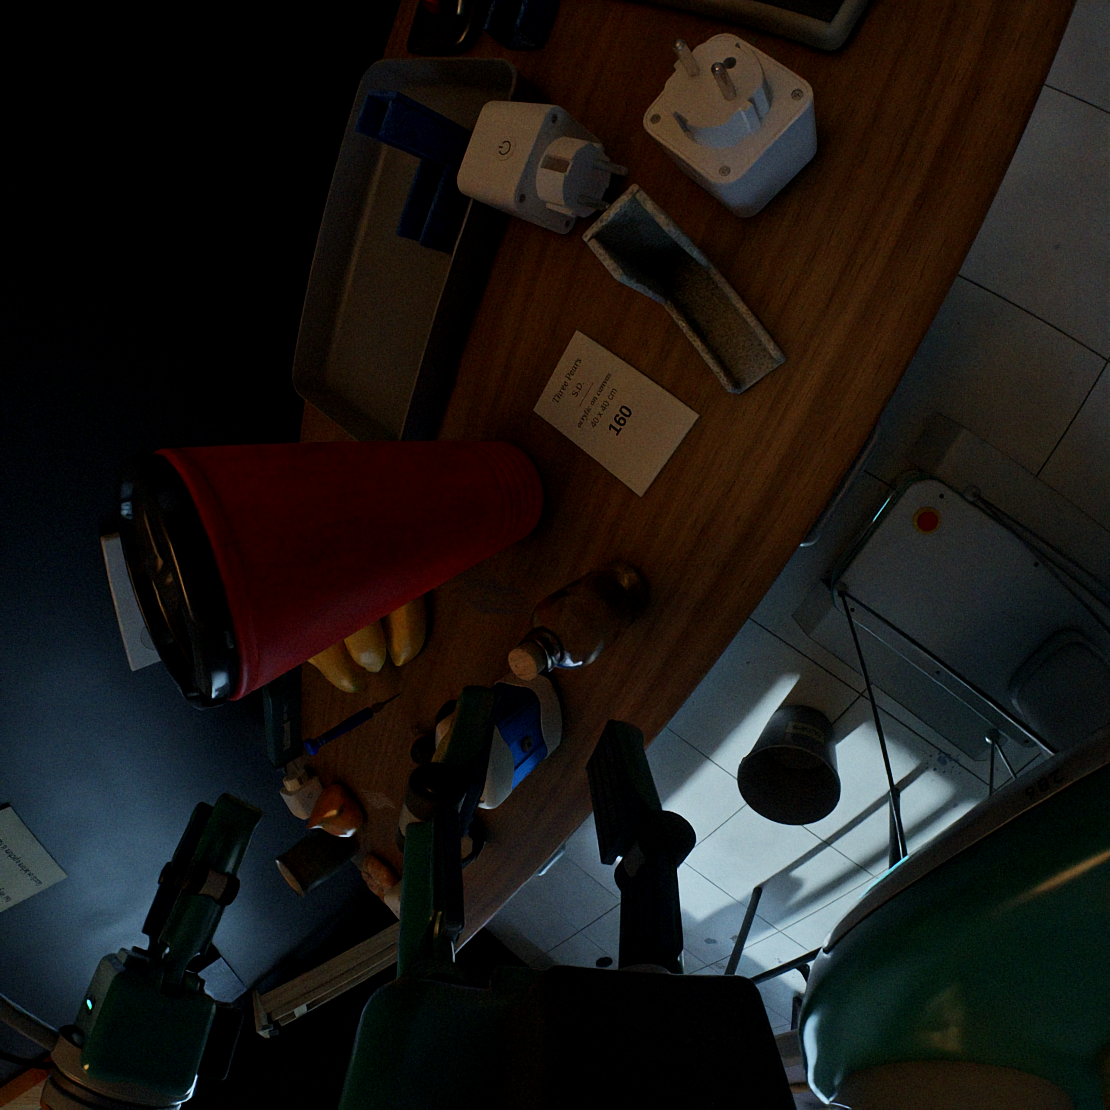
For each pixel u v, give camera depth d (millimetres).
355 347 359
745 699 1193
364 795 584
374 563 182
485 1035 52
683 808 1397
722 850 1353
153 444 332
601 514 279
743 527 235
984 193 132
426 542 207
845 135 154
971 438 658
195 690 147
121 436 306
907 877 219
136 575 172
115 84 171
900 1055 184
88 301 237
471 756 125
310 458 173
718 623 256
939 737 921
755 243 192
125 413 300
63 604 325
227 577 130
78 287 227
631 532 272
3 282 188
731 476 231
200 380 337
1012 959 146
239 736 619
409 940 80
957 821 218
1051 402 654
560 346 264
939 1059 170
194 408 346
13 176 161
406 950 78
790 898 1251
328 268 327
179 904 174
